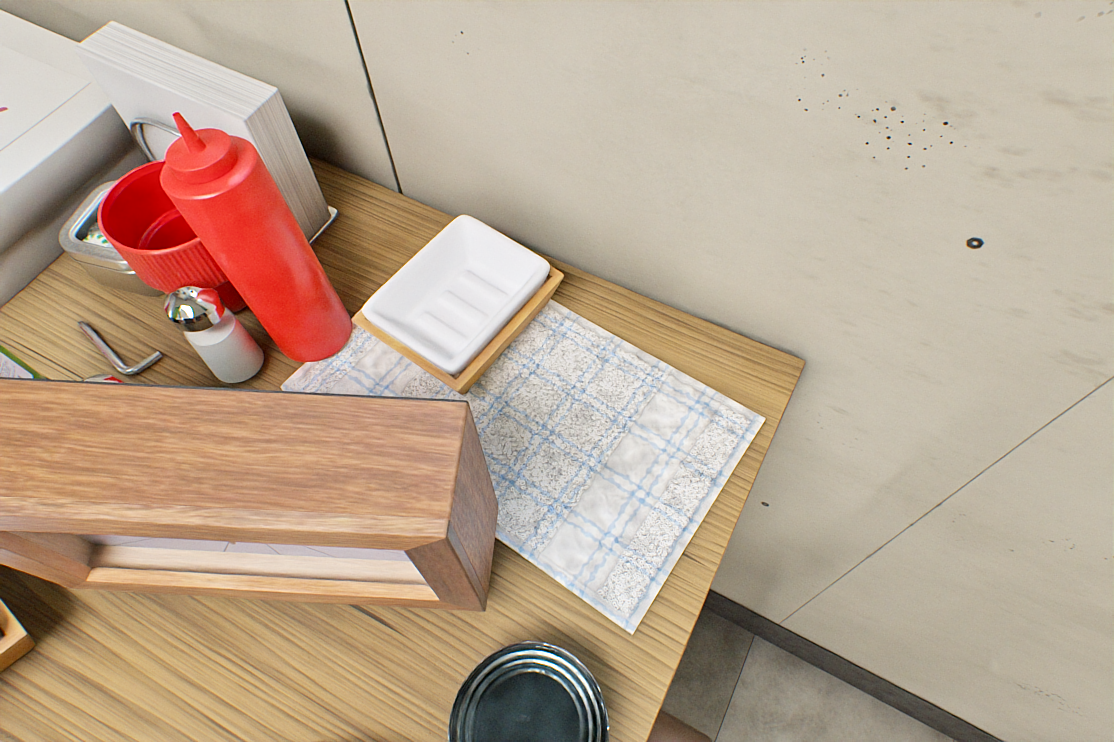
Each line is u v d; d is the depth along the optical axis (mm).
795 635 1044
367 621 439
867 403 543
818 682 1105
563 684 392
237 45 571
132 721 414
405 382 517
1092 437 463
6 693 423
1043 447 491
